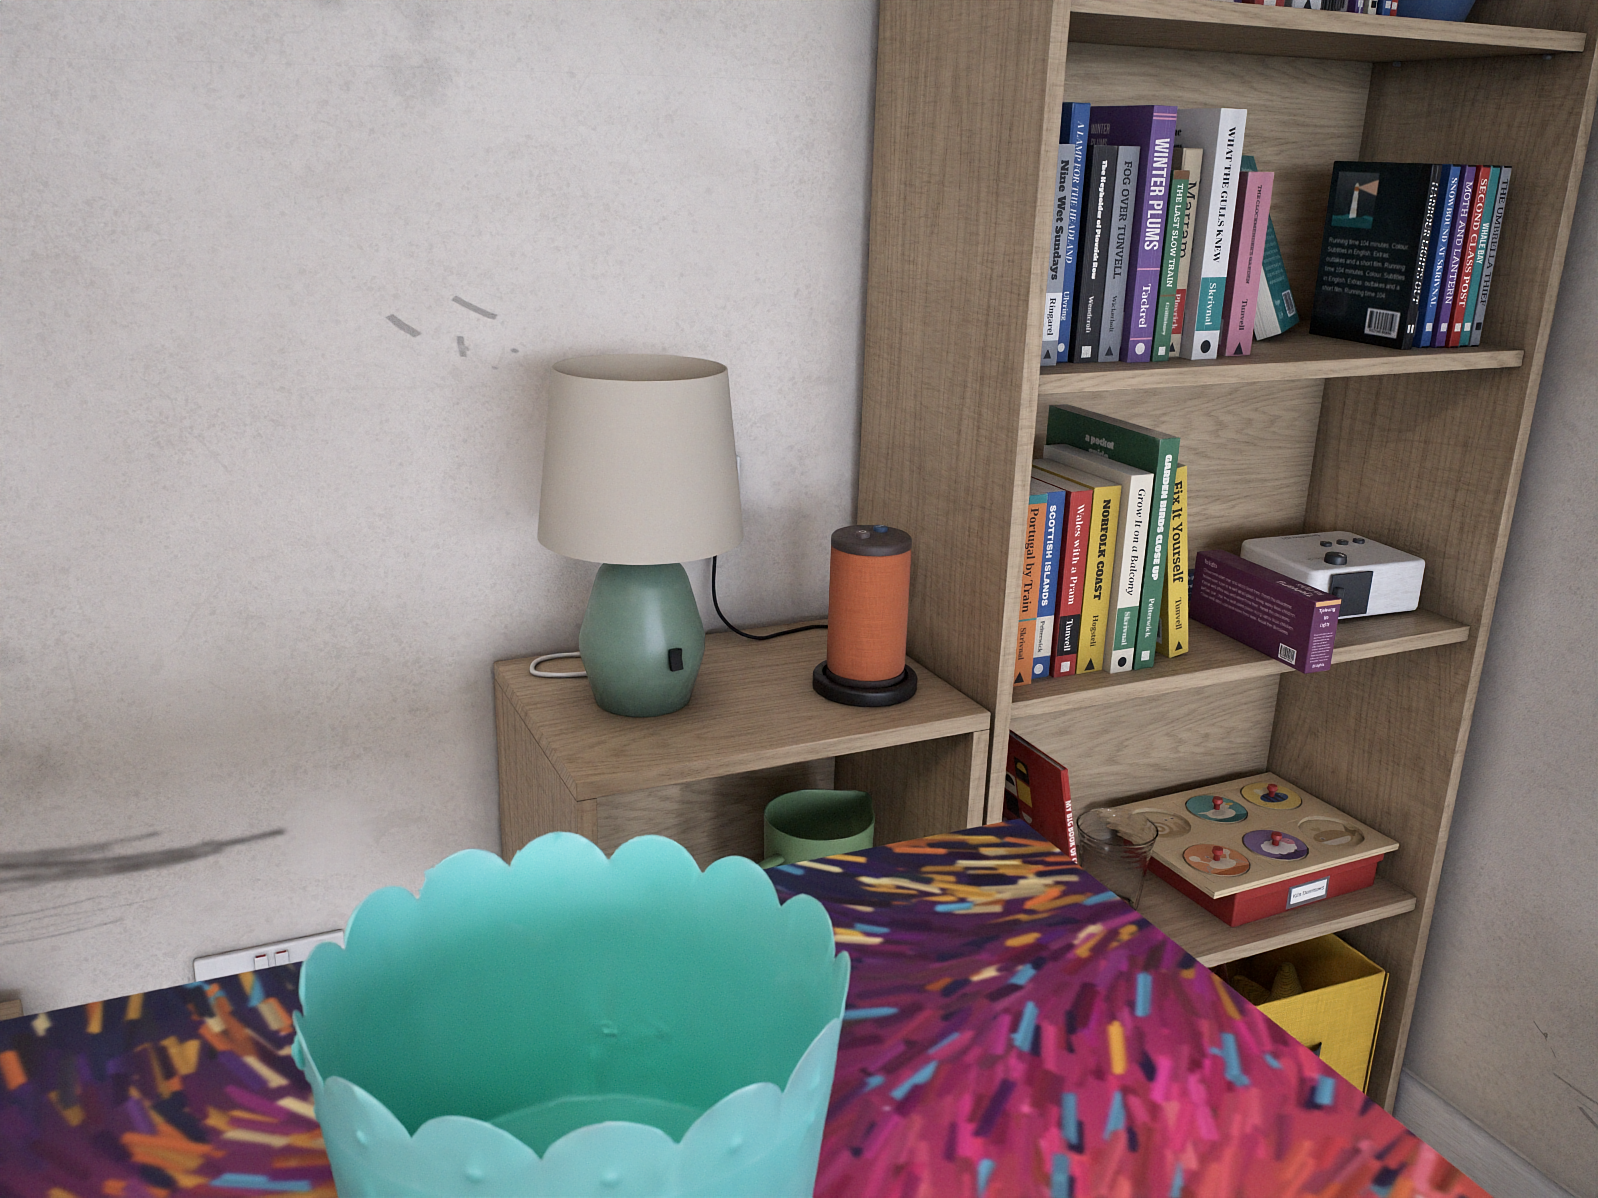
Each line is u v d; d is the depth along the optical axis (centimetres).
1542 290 145.6
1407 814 169.8
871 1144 57.7
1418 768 167.5
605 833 149.5
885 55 135.8
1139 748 179.9
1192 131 130.6
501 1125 58.0
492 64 124.3
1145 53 148.6
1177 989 69.0
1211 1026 66.1
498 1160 40.3
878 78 137.5
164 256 117.8
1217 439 169.6
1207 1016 66.9
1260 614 147.4
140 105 113.7
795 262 142.6
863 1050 63.7
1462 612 159.2
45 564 121.2
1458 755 162.7
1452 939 170.9
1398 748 169.9
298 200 120.9
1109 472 137.2
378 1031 52.7
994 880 78.8
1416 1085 177.4
